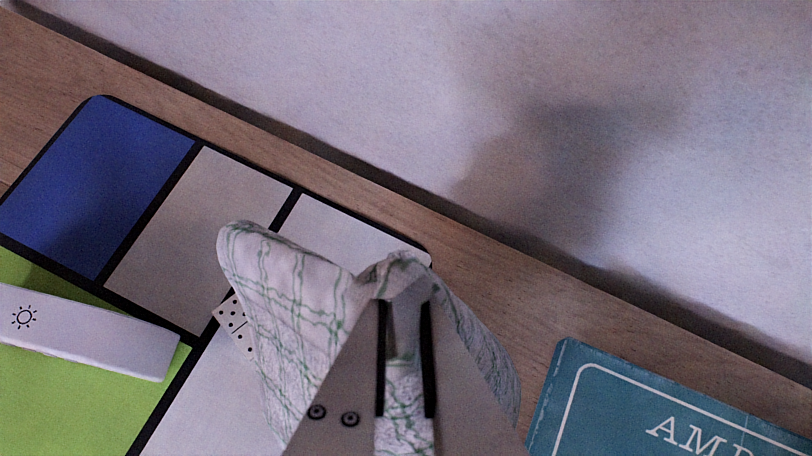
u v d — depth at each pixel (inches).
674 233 15.03
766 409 17.12
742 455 14.71
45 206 18.10
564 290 18.12
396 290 5.04
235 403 16.29
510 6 10.92
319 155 21.41
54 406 15.99
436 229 18.63
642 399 15.08
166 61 20.42
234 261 7.89
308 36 14.94
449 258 18.29
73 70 20.04
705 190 12.96
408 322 5.12
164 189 18.53
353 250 18.13
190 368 16.56
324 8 13.61
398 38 13.31
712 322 18.45
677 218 14.39
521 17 11.04
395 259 5.25
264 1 14.49
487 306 17.79
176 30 18.03
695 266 15.97
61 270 17.39
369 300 5.43
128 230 17.96
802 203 11.90
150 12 17.79
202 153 19.07
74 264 17.48
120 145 19.01
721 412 15.07
